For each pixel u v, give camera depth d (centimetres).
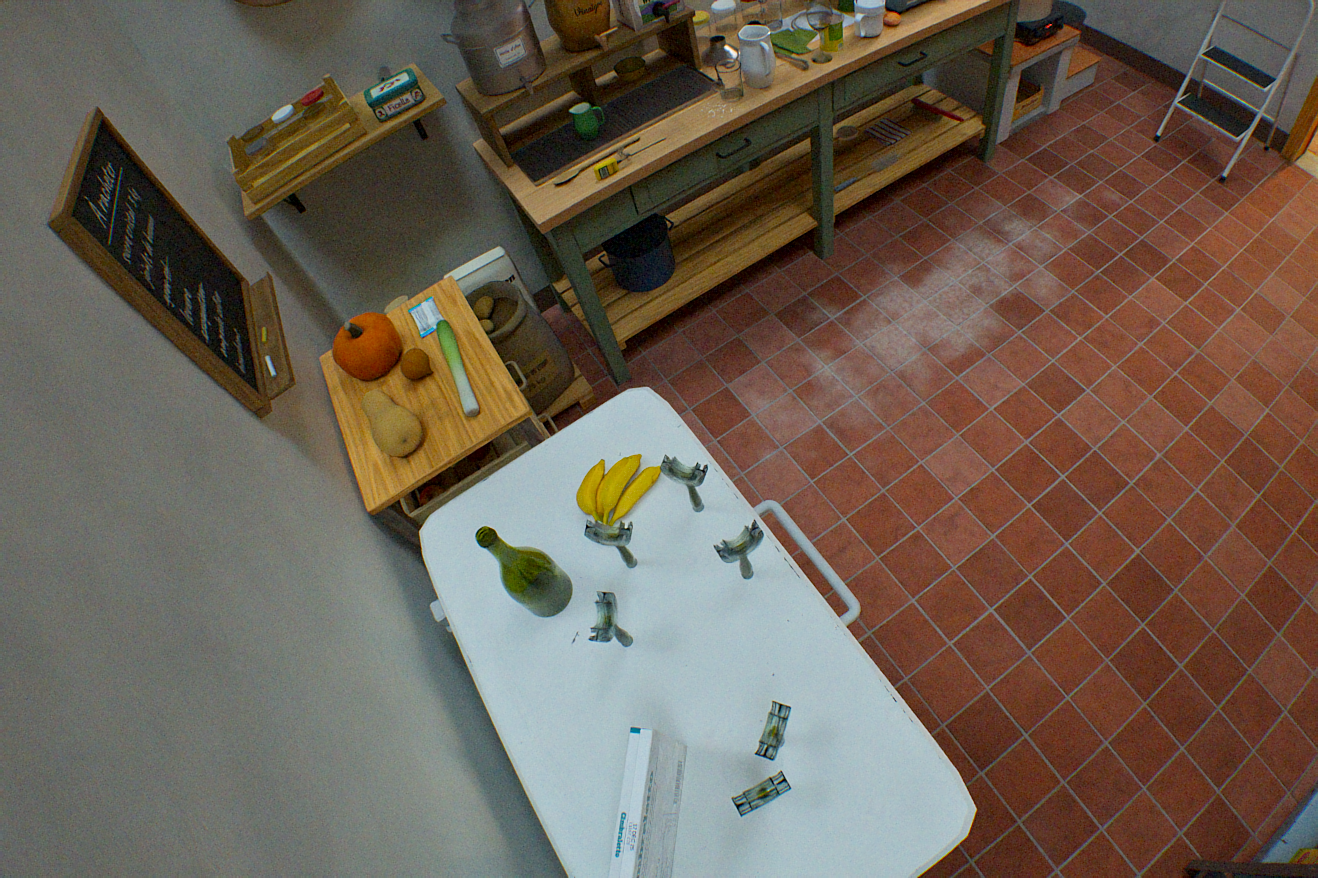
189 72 147.5
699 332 257.5
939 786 89.4
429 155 205.6
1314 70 210.8
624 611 114.8
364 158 194.1
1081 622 172.0
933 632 180.9
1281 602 157.7
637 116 195.1
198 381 93.0
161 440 74.5
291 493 105.3
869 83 208.1
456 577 124.9
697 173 198.6
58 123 80.8
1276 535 168.1
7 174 62.4
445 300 163.1
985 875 143.7
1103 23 299.5
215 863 44.0
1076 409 207.4
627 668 109.2
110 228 82.2
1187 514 179.8
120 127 105.8
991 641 175.8
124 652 49.2
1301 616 153.7
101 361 68.9
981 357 225.9
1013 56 249.9
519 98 181.0
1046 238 248.7
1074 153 272.3
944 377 224.7
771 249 247.9
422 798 84.4
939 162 284.2
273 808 55.6
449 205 222.5
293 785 60.9
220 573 72.0
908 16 204.2
